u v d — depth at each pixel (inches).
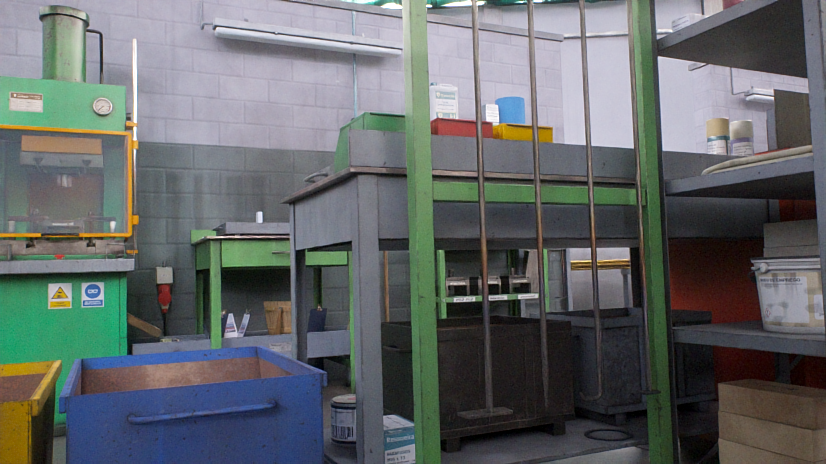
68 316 115.04
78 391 62.34
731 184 57.64
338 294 165.37
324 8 169.07
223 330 134.13
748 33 60.76
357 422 55.14
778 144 81.62
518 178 61.43
